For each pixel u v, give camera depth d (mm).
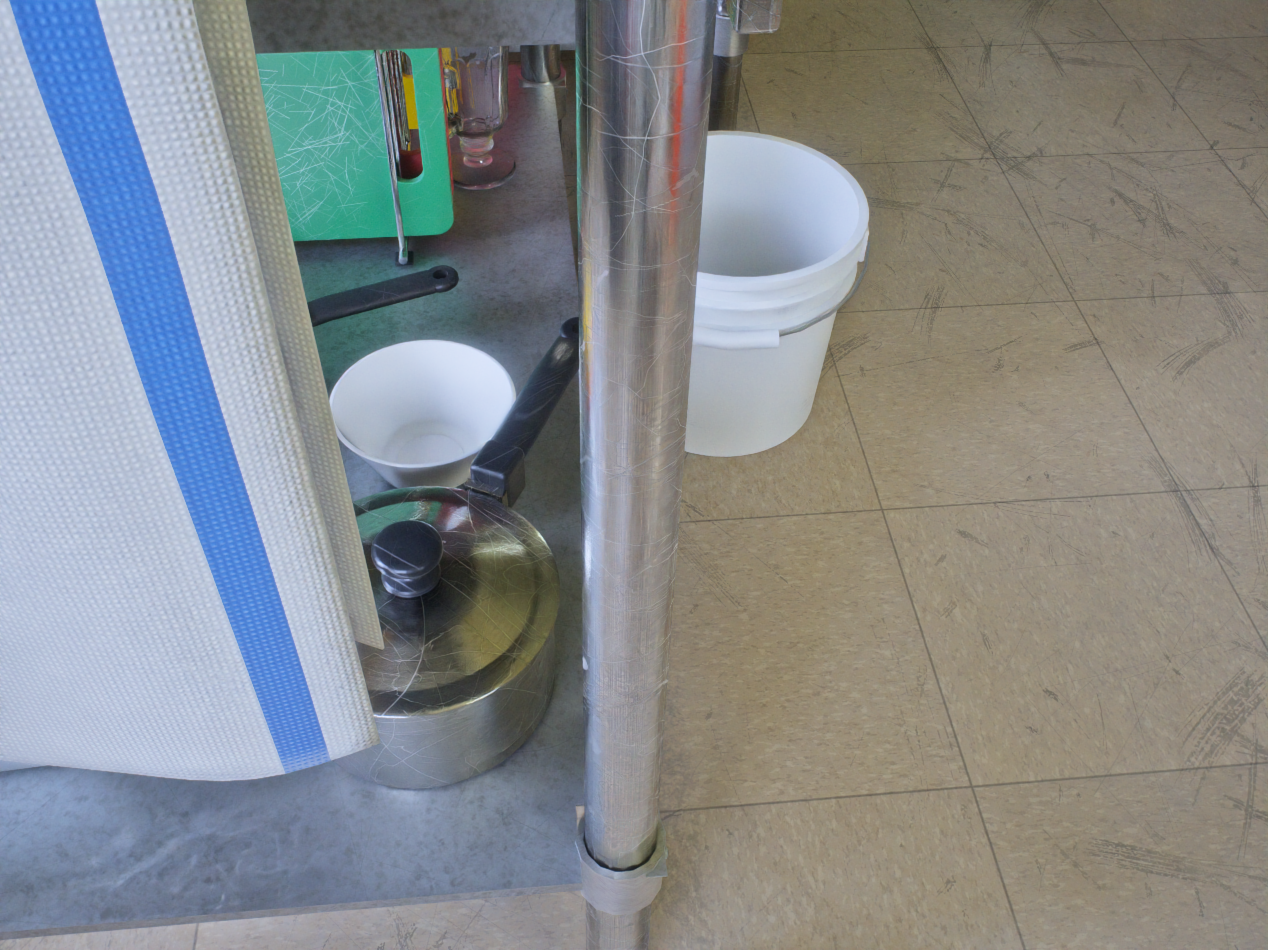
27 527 284
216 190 236
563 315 1042
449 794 734
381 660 685
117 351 252
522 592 723
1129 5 1998
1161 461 1287
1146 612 1150
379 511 766
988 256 1527
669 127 367
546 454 929
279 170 1040
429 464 833
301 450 290
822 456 1284
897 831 994
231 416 273
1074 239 1554
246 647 326
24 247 233
